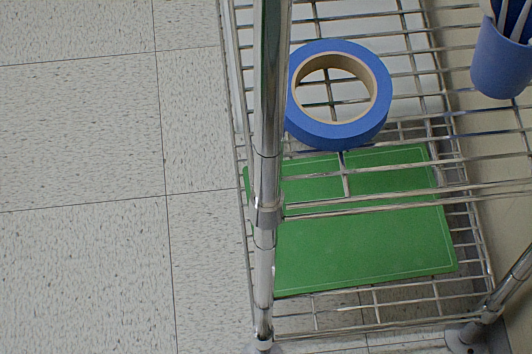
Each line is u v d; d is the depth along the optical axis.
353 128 0.764
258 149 0.658
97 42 1.577
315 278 1.182
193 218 1.415
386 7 1.400
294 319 1.336
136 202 1.427
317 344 1.318
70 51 1.567
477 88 0.809
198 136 1.486
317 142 0.771
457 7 0.858
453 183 1.257
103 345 1.316
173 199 1.430
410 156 1.271
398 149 1.276
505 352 1.234
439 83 1.334
